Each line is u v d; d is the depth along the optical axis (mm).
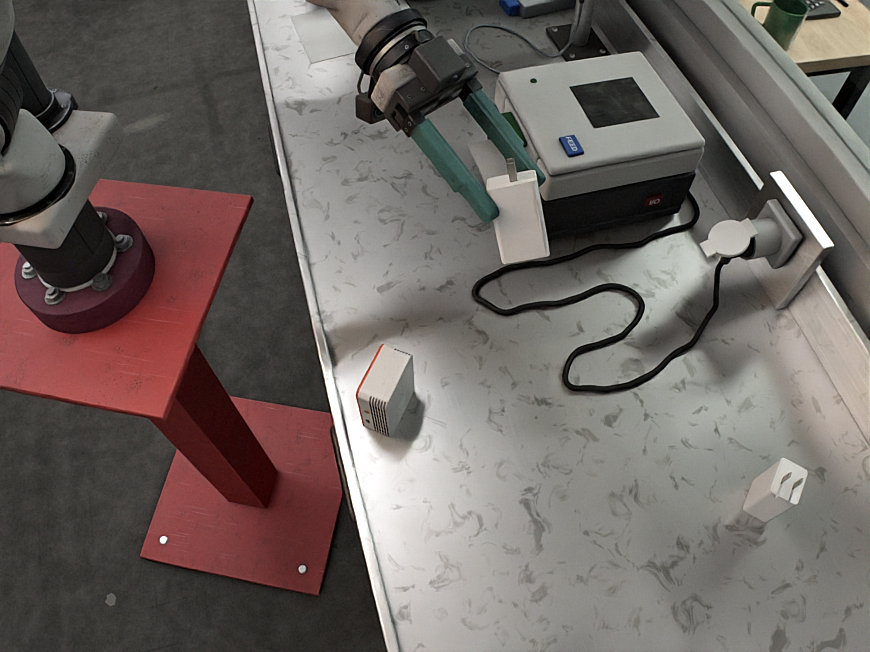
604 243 859
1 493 1569
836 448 711
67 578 1468
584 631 614
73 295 753
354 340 780
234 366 1769
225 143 2211
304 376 1756
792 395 746
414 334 785
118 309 775
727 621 617
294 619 1438
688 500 682
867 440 713
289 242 1989
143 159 2174
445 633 614
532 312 802
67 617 1421
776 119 838
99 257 752
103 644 1395
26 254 698
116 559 1496
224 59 2454
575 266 839
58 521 1538
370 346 776
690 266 841
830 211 764
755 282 829
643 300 806
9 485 1581
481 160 860
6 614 1417
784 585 634
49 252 695
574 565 648
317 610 1449
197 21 2591
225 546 1507
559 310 804
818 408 737
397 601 629
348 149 944
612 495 685
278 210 2055
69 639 1396
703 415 733
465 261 841
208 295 808
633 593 633
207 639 1410
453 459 705
